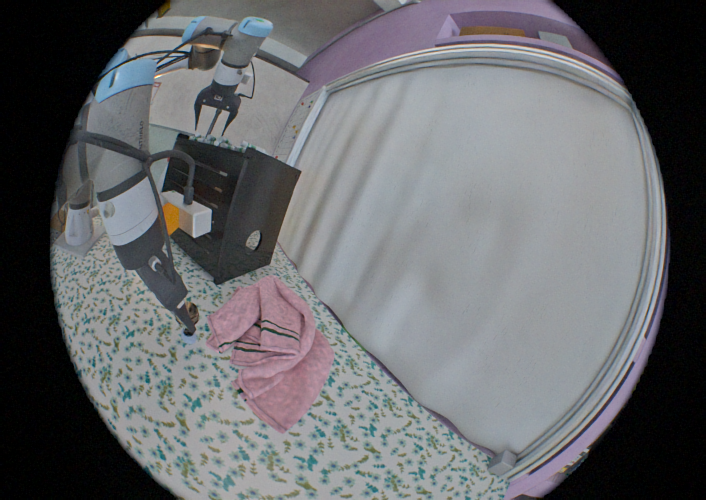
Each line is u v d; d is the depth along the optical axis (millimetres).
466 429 203
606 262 107
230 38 127
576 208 160
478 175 287
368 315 405
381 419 224
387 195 427
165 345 158
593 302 117
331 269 507
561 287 171
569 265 166
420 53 339
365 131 508
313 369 251
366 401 255
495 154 263
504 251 243
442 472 122
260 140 1545
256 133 1487
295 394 210
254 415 157
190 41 81
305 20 1310
